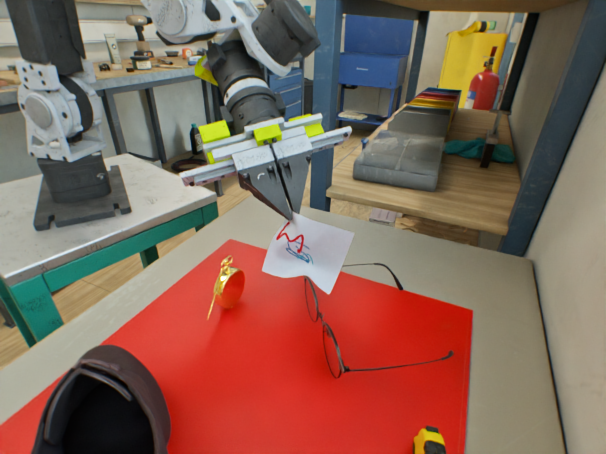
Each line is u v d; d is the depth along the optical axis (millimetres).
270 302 419
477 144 864
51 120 485
